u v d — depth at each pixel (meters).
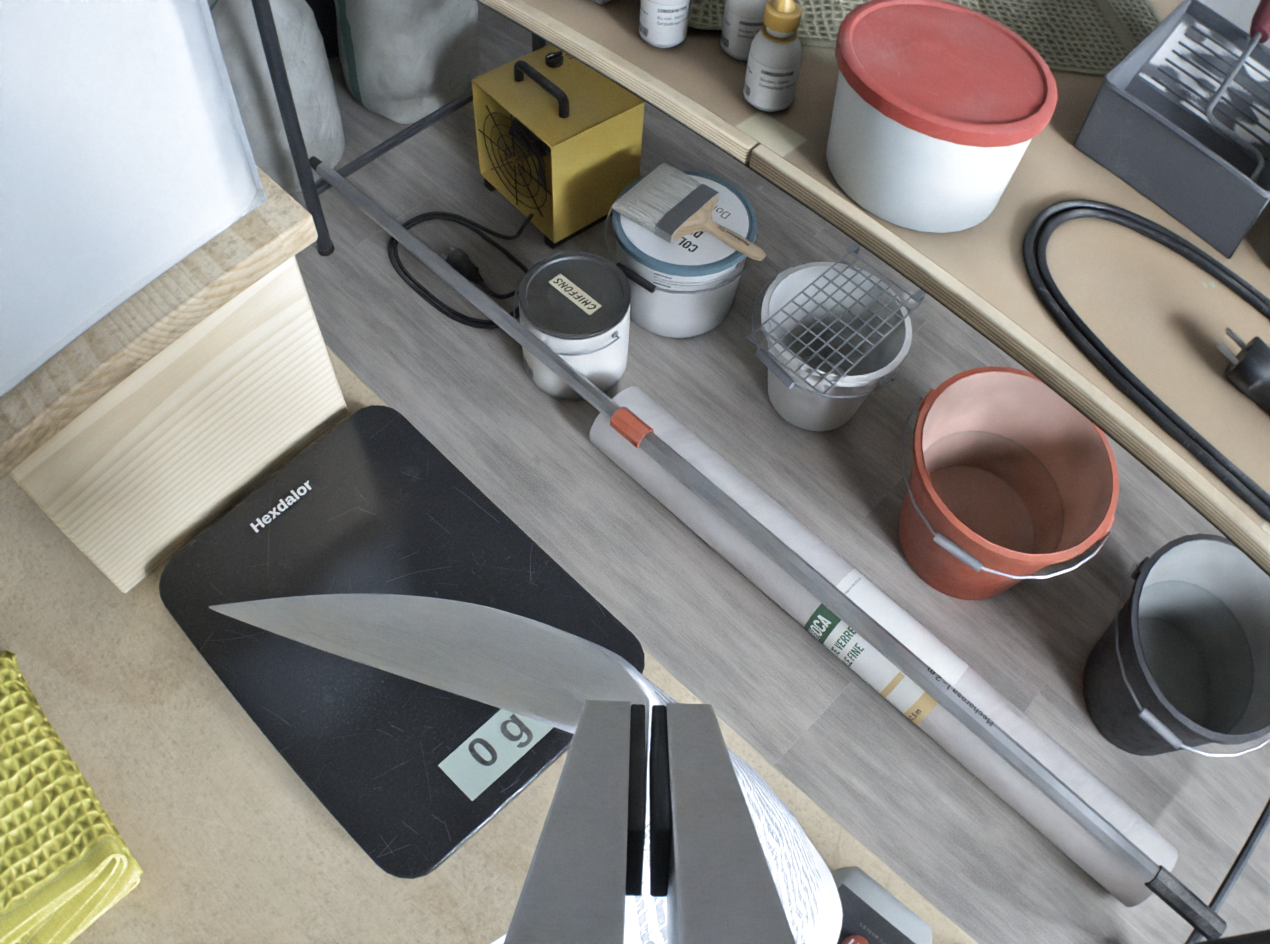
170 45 0.321
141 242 0.376
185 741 0.466
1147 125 0.624
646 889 0.156
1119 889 1.103
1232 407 0.575
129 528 0.471
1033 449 1.356
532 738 0.461
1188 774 1.242
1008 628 1.350
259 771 0.462
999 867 1.180
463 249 1.643
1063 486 1.322
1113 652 1.186
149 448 0.447
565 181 1.516
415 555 0.505
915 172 0.580
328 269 1.613
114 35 0.298
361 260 1.625
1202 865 1.174
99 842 0.412
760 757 0.480
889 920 0.416
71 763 0.447
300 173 1.454
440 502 0.521
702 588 1.363
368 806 0.440
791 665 1.314
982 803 1.224
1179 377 0.583
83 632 0.490
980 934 1.136
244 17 1.378
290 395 0.510
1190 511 1.458
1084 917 1.144
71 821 0.419
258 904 0.428
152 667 0.484
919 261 0.616
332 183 1.493
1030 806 1.152
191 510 0.504
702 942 0.082
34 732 0.441
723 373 1.540
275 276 0.442
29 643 0.484
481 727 0.463
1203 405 0.574
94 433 0.410
